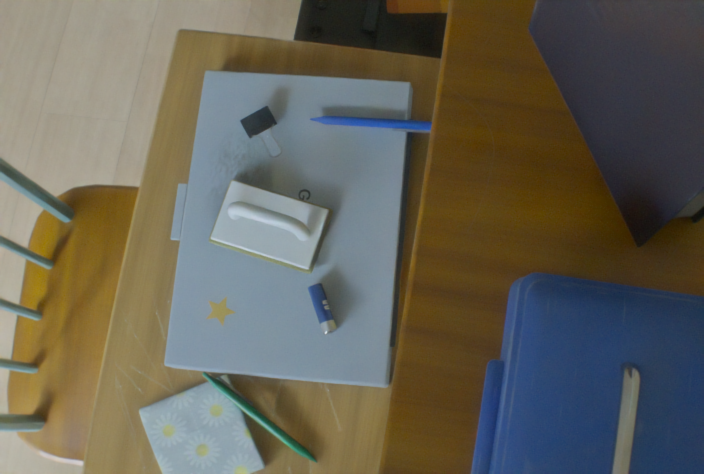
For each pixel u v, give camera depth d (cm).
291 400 90.8
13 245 116.8
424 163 95.9
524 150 47.7
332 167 94.0
